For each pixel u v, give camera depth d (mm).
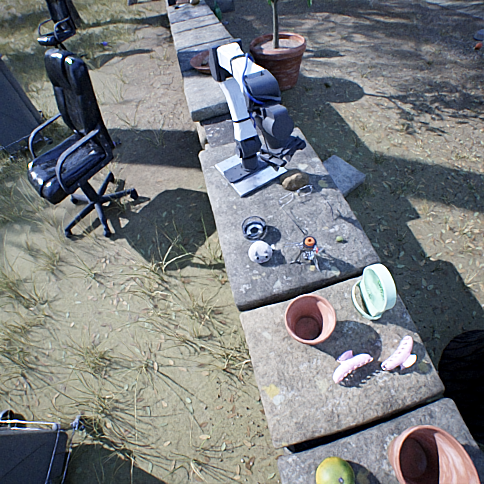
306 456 548
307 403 612
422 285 1430
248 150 922
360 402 593
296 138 714
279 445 569
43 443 984
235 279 821
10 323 1583
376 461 520
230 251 876
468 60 2719
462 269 1435
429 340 1264
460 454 432
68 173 1545
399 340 656
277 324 732
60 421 1259
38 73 4235
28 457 916
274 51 2288
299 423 590
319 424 582
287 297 806
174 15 2589
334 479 469
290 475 530
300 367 662
